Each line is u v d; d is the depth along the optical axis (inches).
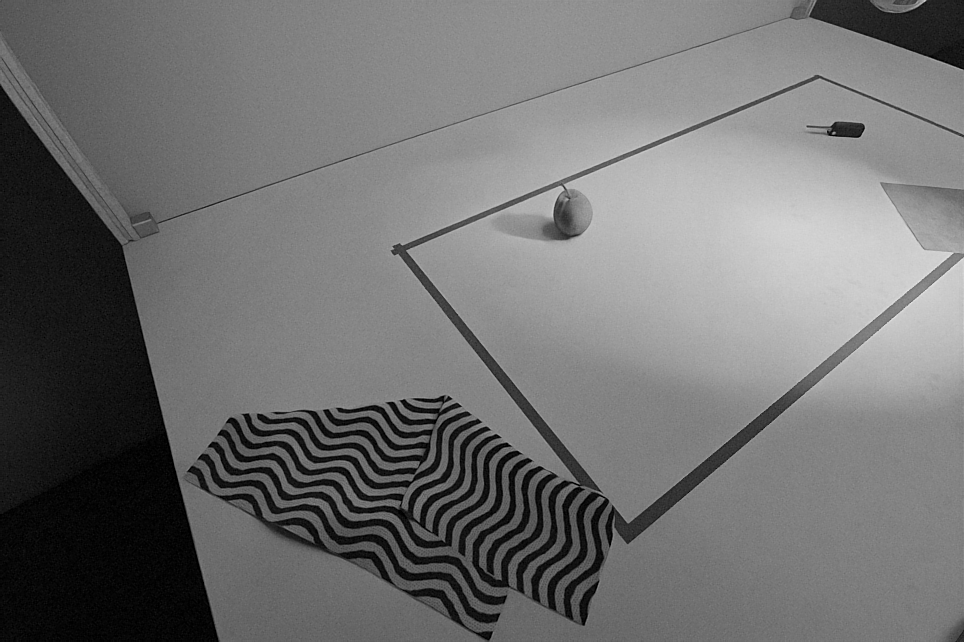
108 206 27.78
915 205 32.01
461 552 18.04
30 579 48.76
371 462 20.30
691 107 41.00
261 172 32.82
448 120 38.67
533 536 18.36
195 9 25.02
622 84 43.86
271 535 18.56
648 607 16.98
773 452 20.74
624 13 41.45
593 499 18.76
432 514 18.74
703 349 24.34
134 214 29.93
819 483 19.84
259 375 23.38
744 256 28.81
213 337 24.91
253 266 28.36
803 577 17.57
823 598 17.12
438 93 36.53
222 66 27.41
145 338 24.88
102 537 51.54
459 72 36.34
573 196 28.50
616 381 23.12
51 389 47.11
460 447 20.47
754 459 20.54
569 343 24.61
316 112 32.25
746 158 35.81
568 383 23.06
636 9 41.90
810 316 25.74
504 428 21.54
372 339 24.80
